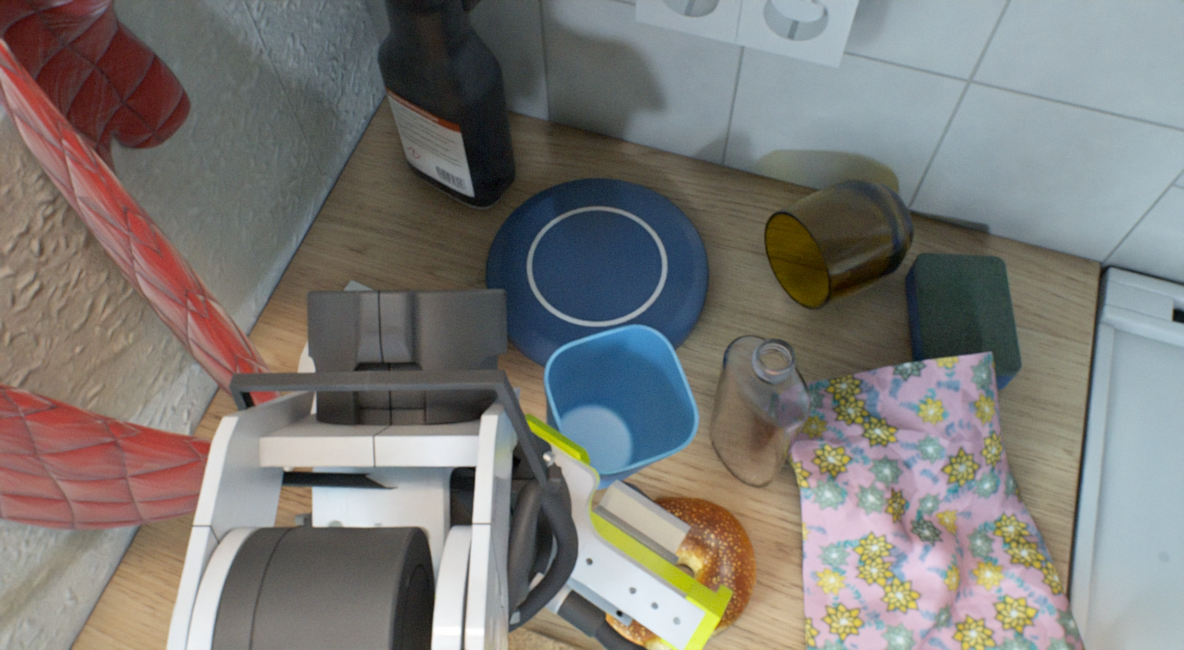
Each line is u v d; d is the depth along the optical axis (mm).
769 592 616
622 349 464
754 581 601
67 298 522
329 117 747
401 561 220
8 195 463
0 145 450
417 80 647
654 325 686
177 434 448
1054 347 694
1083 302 711
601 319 689
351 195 772
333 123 756
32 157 470
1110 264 725
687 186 769
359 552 222
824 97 675
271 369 700
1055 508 637
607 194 741
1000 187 693
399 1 597
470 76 641
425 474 278
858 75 647
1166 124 597
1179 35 542
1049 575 605
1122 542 636
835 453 607
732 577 592
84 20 433
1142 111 595
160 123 526
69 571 591
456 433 259
